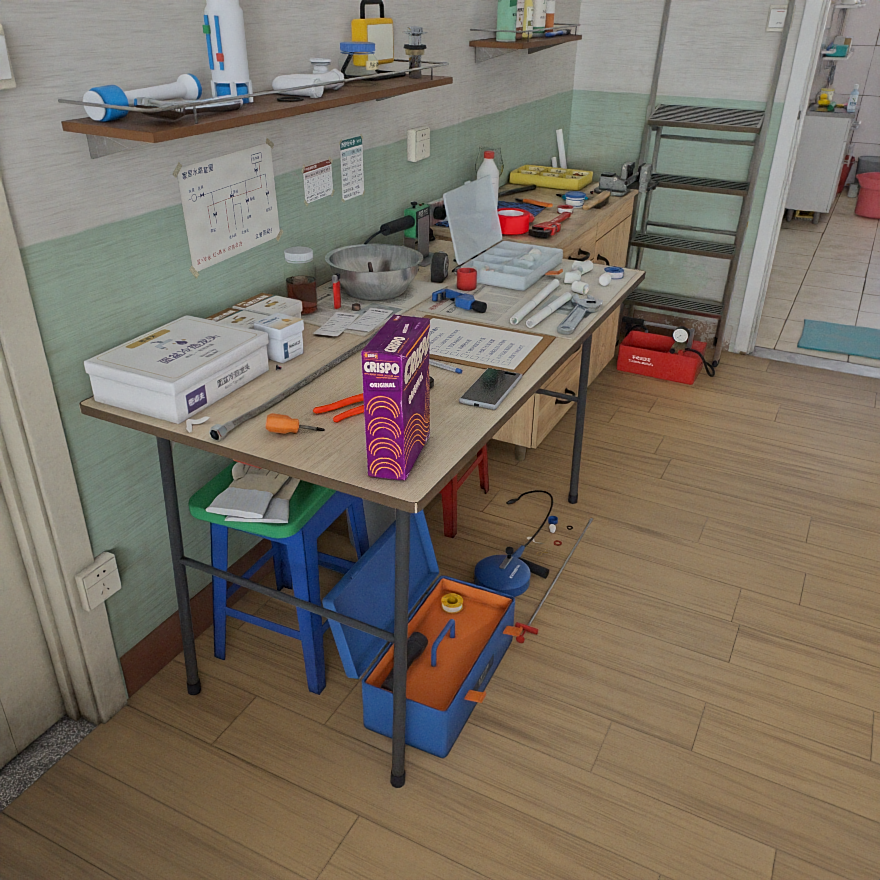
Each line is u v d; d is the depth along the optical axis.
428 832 1.581
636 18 3.273
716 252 3.339
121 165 1.504
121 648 1.802
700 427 3.039
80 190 1.439
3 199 1.305
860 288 4.457
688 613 2.140
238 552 2.105
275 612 2.117
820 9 2.987
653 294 3.572
